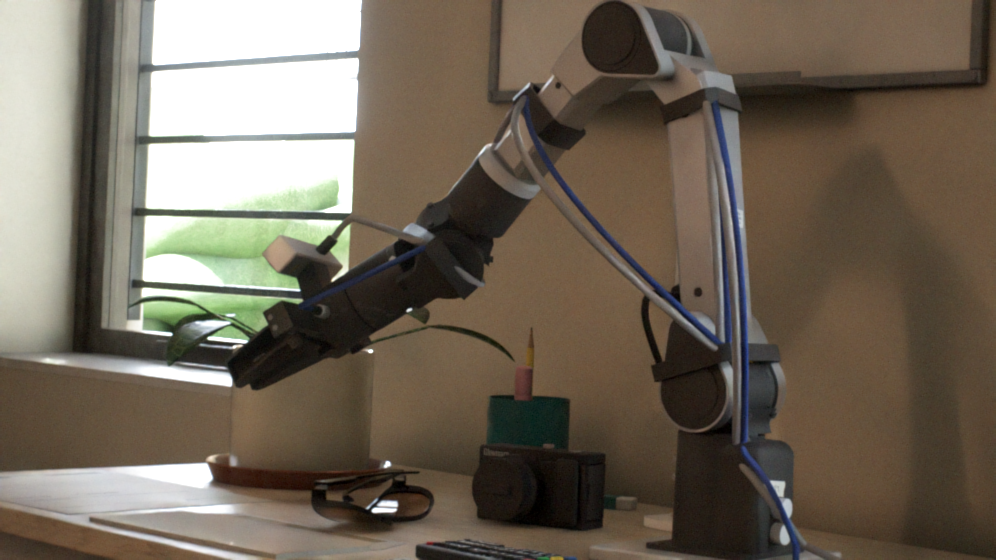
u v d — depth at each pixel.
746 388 1.561
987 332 1.760
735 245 1.539
